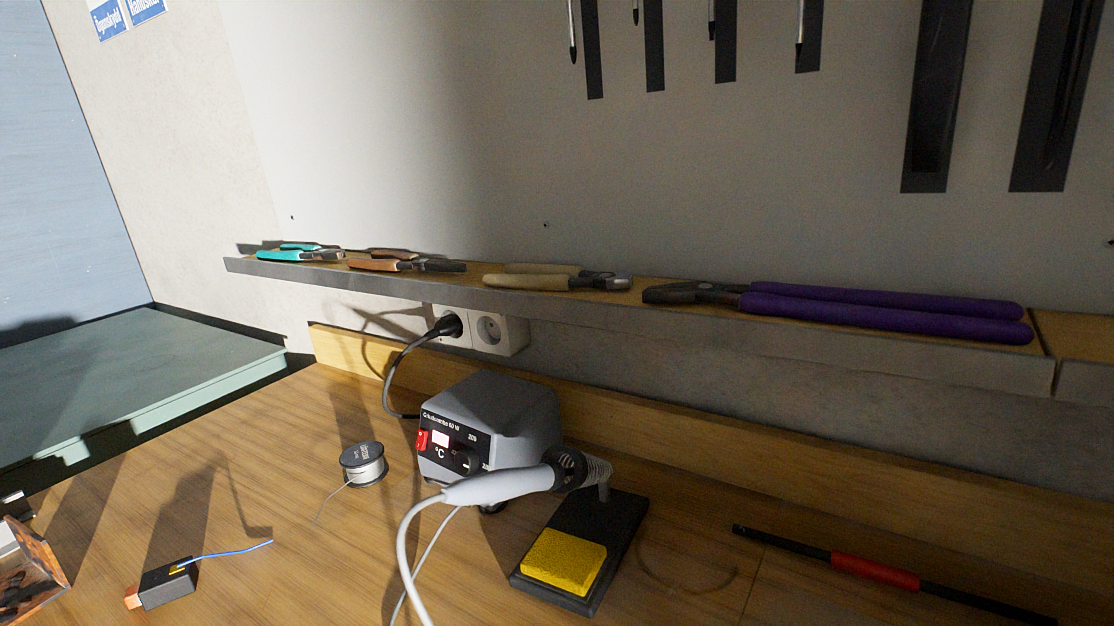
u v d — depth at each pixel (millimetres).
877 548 451
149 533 565
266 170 841
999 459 426
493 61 535
